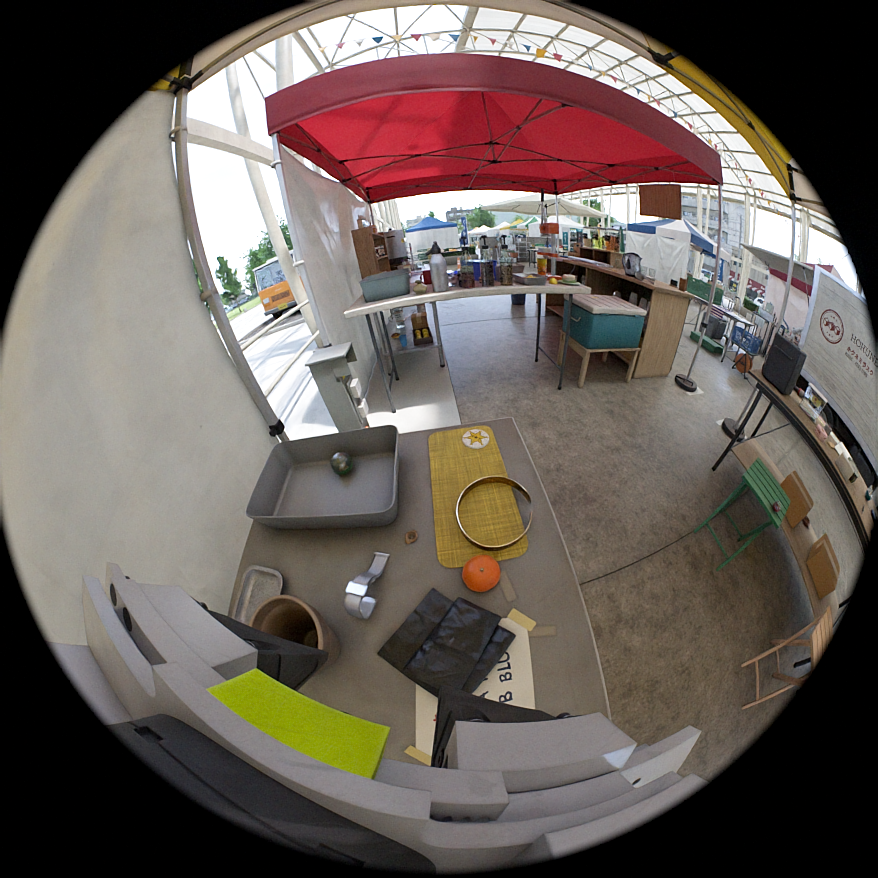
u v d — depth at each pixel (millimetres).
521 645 234
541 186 2569
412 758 120
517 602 281
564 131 1130
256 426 692
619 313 1358
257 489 410
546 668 202
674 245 3953
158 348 326
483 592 301
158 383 337
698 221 4975
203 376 475
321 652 79
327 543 384
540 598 279
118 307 180
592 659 193
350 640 259
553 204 5338
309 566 351
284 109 341
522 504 400
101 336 158
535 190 2630
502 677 205
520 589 295
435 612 285
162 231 221
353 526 394
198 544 388
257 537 395
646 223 4801
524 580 304
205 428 486
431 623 273
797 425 310
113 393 209
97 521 132
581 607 254
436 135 1604
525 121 763
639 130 369
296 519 358
